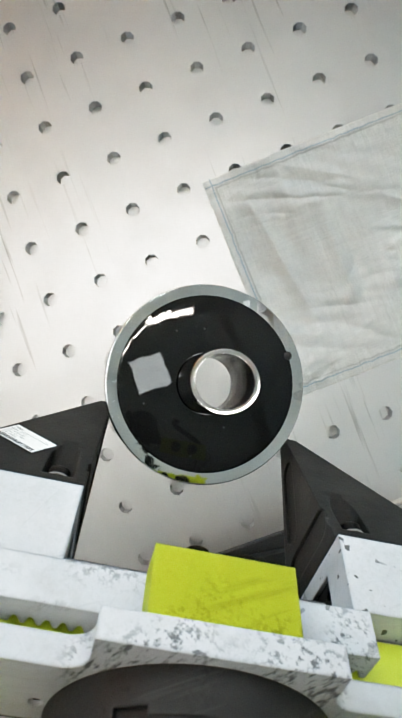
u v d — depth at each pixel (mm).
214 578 104
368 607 119
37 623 107
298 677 94
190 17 513
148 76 514
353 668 111
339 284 505
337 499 159
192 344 169
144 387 167
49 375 519
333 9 507
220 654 92
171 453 167
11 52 520
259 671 93
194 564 105
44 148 519
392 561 131
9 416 521
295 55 508
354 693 103
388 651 121
